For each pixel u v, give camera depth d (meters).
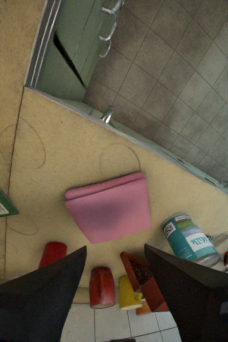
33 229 0.239
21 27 0.097
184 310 0.056
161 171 0.201
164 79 0.871
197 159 1.281
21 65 0.112
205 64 0.838
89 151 0.169
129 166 0.189
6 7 0.088
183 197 0.241
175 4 0.647
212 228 0.328
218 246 0.409
